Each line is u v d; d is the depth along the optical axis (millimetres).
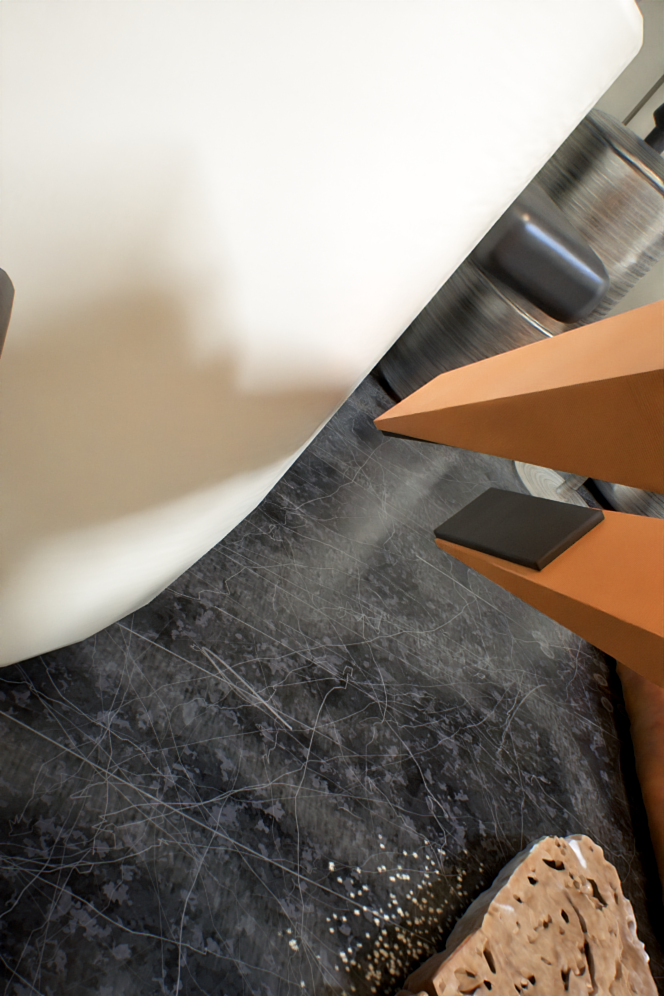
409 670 291
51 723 192
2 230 93
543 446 121
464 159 121
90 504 133
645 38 482
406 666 291
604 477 113
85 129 89
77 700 201
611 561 145
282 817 214
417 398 165
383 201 116
